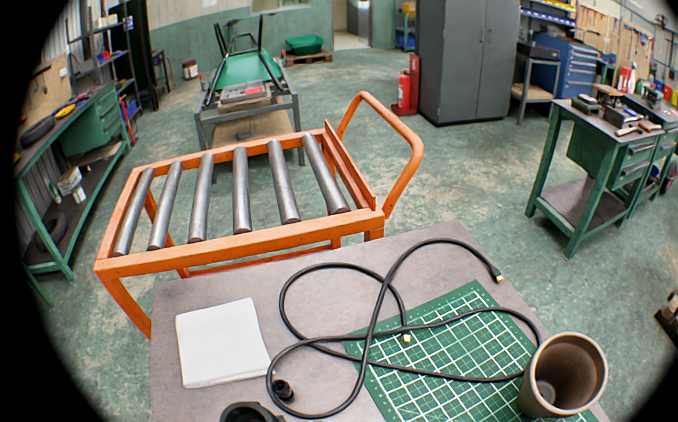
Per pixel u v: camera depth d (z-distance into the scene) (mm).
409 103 3383
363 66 5067
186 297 467
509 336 410
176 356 370
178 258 626
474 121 3147
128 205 801
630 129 1206
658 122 1433
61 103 1962
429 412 324
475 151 2658
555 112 1519
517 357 378
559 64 2889
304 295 490
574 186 1922
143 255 616
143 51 3317
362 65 5128
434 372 367
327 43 6169
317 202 2090
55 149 1925
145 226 1849
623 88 1661
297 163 2498
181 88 4721
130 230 686
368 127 3032
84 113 1951
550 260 1614
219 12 5027
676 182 2284
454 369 375
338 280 517
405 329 416
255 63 2373
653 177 1890
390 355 400
